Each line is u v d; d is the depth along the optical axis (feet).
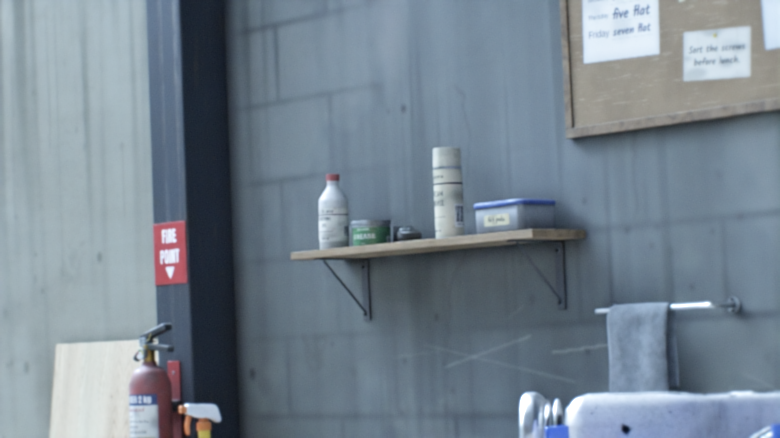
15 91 19.812
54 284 19.252
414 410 15.511
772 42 12.984
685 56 13.516
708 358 13.402
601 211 14.120
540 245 14.550
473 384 15.039
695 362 13.483
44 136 19.414
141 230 18.206
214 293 17.025
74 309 18.993
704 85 13.398
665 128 13.701
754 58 13.095
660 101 13.677
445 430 15.254
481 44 15.021
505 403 14.790
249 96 17.069
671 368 13.431
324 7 16.360
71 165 19.061
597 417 7.210
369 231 15.339
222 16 17.310
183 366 16.894
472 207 15.070
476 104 15.052
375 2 15.902
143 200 18.189
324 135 16.340
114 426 18.168
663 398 7.210
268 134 16.874
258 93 16.980
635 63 13.846
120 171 18.462
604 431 7.194
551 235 13.973
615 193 14.026
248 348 17.037
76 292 18.972
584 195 14.240
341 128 16.185
